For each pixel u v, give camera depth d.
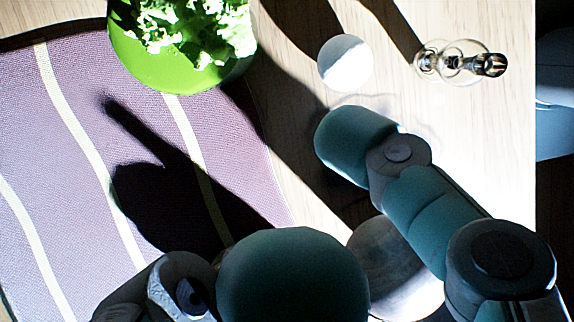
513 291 0.082
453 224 0.097
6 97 0.333
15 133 0.343
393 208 0.112
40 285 0.388
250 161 0.347
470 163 0.350
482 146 0.345
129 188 0.358
